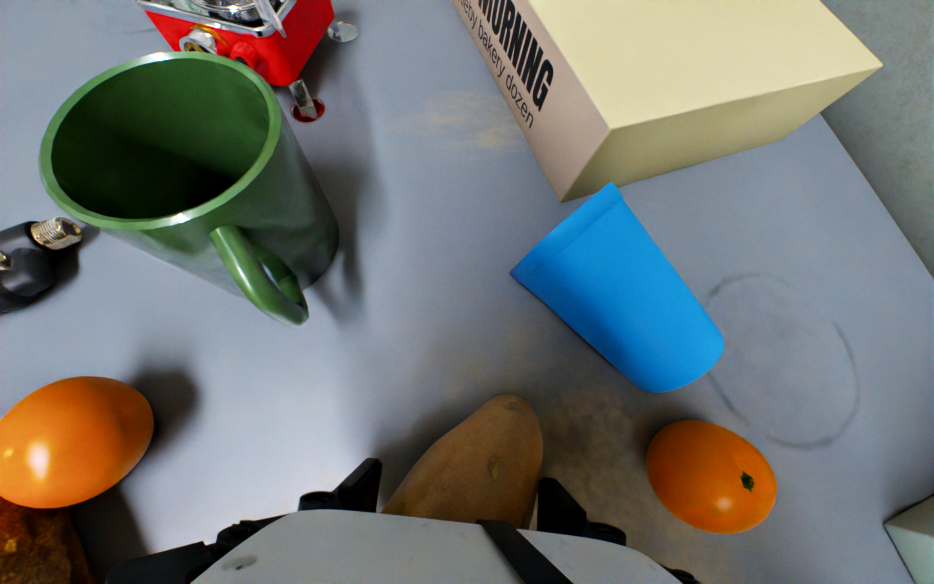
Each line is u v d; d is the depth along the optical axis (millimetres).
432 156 232
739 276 223
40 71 227
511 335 195
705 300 214
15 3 247
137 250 192
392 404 177
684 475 142
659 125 176
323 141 228
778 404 196
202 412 168
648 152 202
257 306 119
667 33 191
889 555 174
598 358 195
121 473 135
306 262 170
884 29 242
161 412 166
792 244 236
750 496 130
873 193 260
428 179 225
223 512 155
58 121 111
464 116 246
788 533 174
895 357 214
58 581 121
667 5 200
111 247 191
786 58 194
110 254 190
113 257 189
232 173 184
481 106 251
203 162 169
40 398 123
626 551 77
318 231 167
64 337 173
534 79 209
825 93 212
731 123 205
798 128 276
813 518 177
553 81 192
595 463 177
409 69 257
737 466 135
